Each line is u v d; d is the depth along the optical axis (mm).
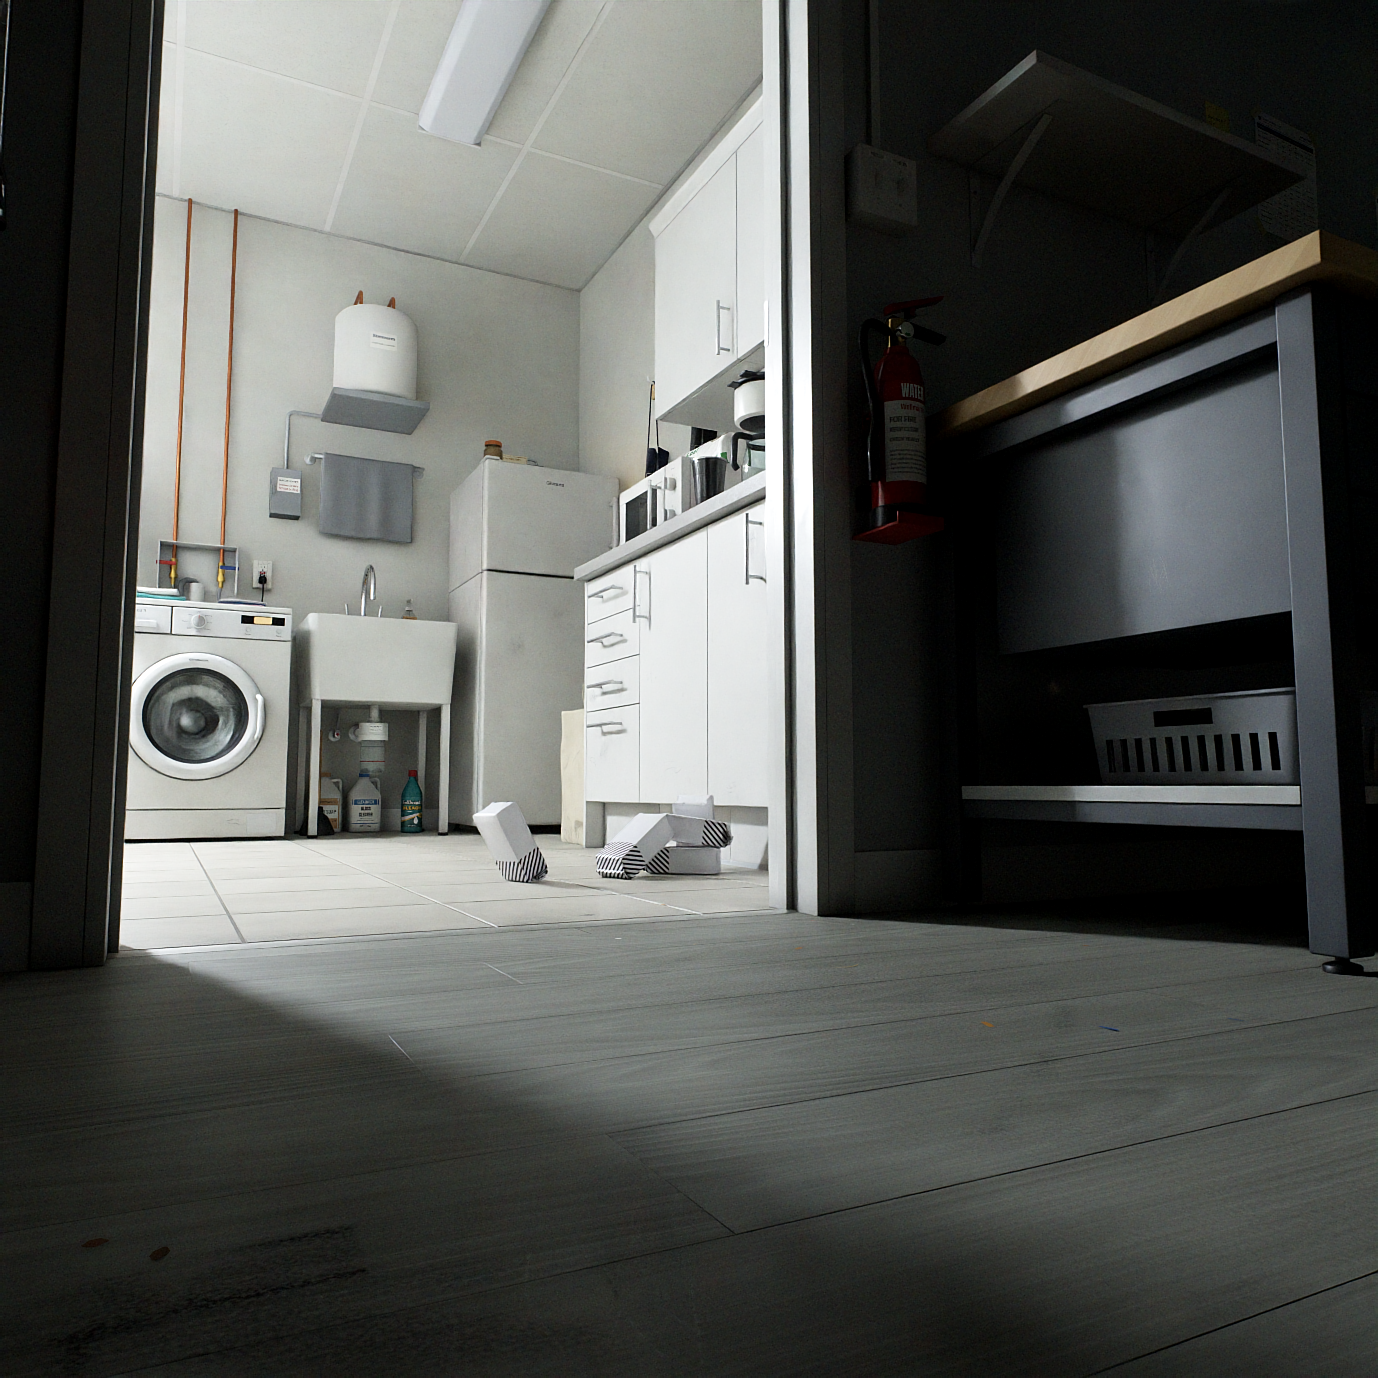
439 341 4913
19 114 1199
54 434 1189
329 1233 466
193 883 2131
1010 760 1813
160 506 4312
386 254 4831
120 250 1225
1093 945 1304
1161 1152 569
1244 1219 481
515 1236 463
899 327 1654
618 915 1605
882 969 1134
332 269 4712
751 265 3022
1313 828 1129
